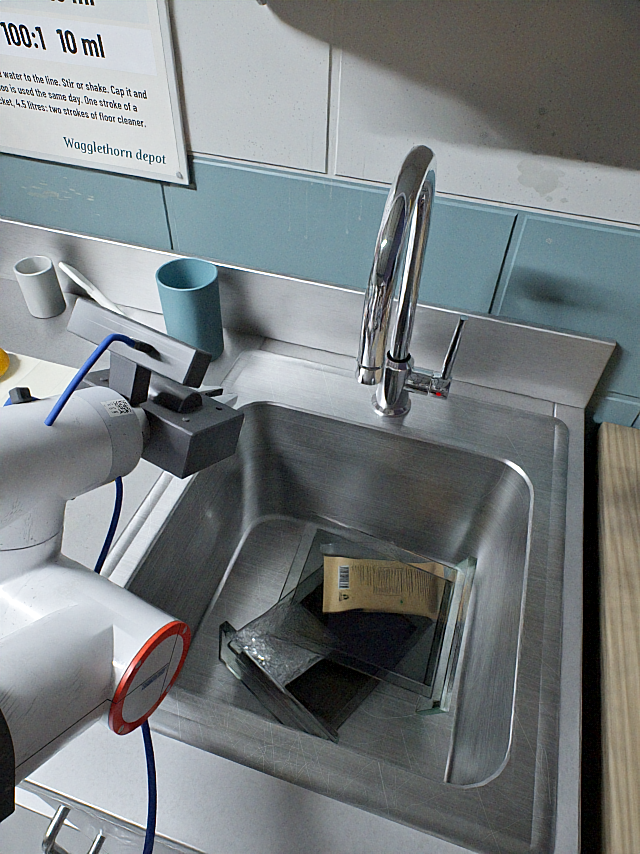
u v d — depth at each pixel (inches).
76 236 34.00
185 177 29.64
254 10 23.91
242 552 35.11
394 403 29.97
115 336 16.78
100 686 14.24
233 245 31.91
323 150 26.91
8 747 11.75
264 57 25.00
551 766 19.28
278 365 32.99
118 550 24.38
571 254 26.68
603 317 28.25
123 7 25.05
